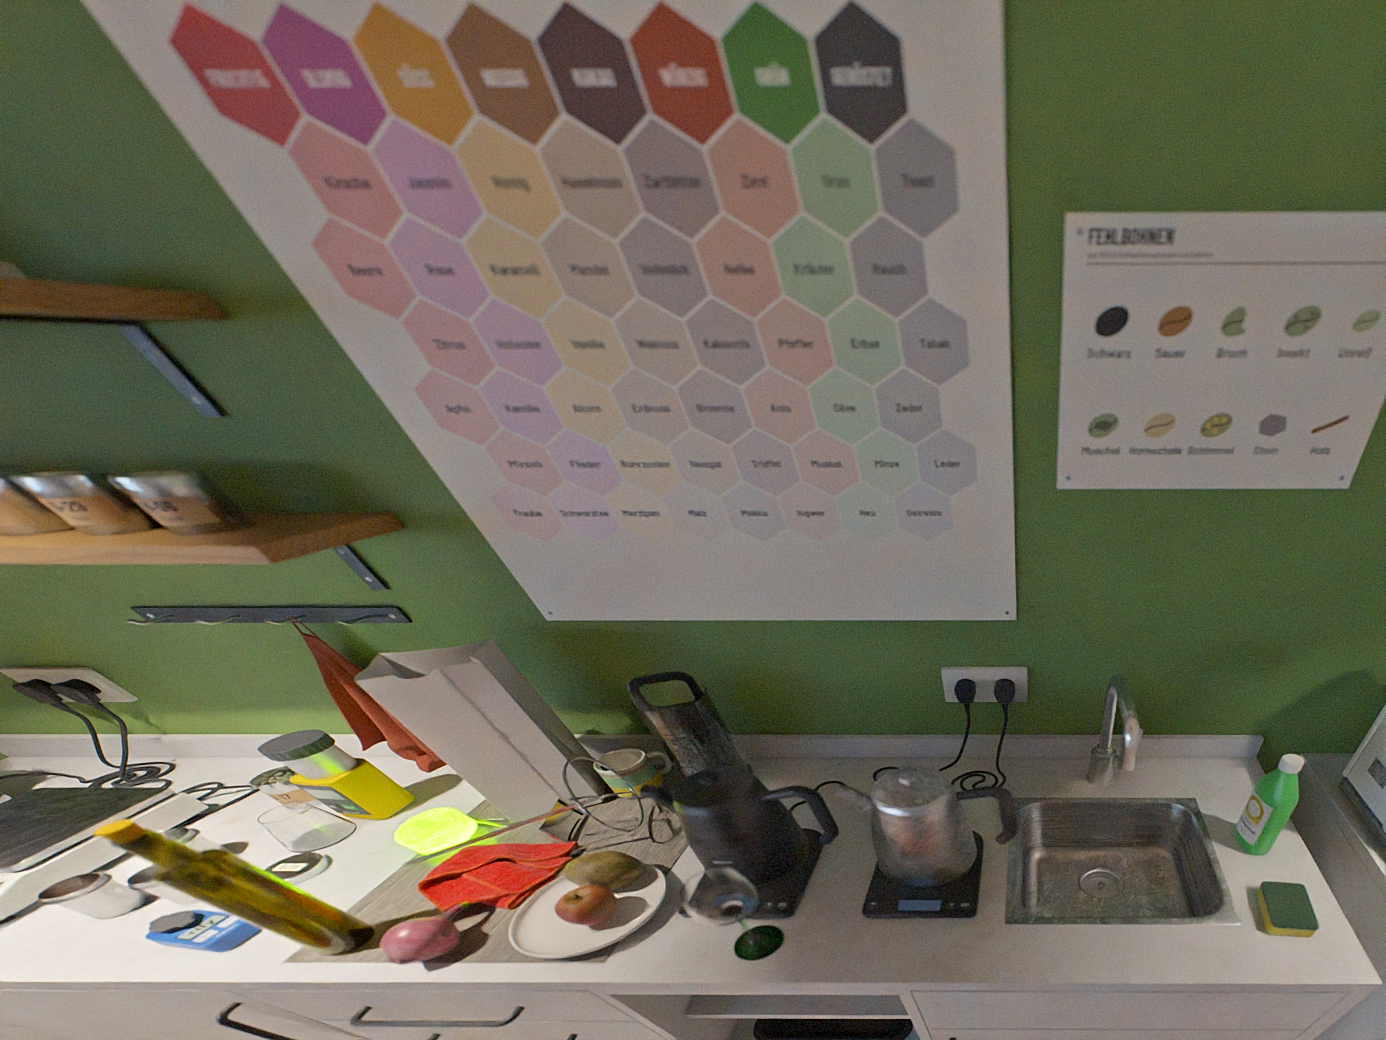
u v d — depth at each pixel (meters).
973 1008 0.812
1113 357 0.657
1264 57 0.498
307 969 0.757
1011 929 0.808
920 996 0.776
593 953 0.774
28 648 0.980
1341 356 0.655
